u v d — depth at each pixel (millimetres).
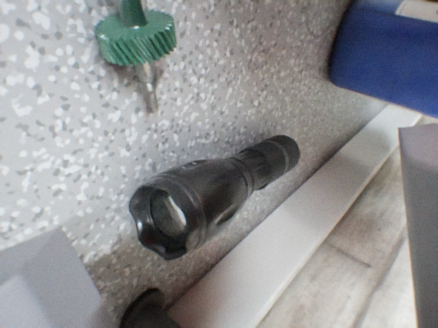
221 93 180
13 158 107
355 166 398
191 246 141
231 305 236
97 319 69
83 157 127
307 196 344
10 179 109
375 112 510
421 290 50
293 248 284
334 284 277
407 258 307
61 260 62
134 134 143
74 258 70
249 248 280
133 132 142
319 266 291
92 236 148
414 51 236
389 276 289
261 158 200
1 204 110
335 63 273
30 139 109
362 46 256
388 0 258
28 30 95
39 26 97
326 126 347
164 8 129
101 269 161
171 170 151
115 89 126
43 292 50
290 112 261
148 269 193
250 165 189
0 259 57
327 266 292
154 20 108
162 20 108
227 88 183
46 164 116
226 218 156
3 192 109
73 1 102
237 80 187
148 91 120
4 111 99
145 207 157
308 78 263
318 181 367
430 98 240
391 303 267
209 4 147
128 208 159
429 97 240
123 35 100
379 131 479
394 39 242
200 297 239
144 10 114
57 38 103
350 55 263
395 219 350
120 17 111
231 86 185
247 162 189
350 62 265
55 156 118
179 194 137
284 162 218
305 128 301
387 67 249
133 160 149
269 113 234
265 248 282
